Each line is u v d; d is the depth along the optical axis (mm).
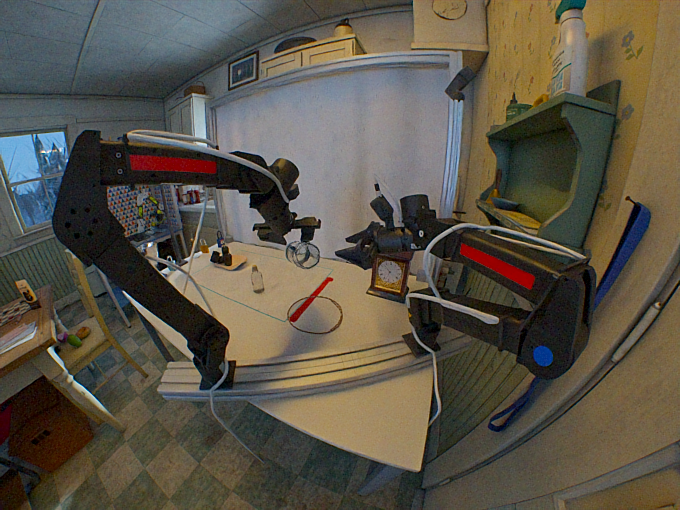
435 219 339
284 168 379
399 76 536
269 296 683
